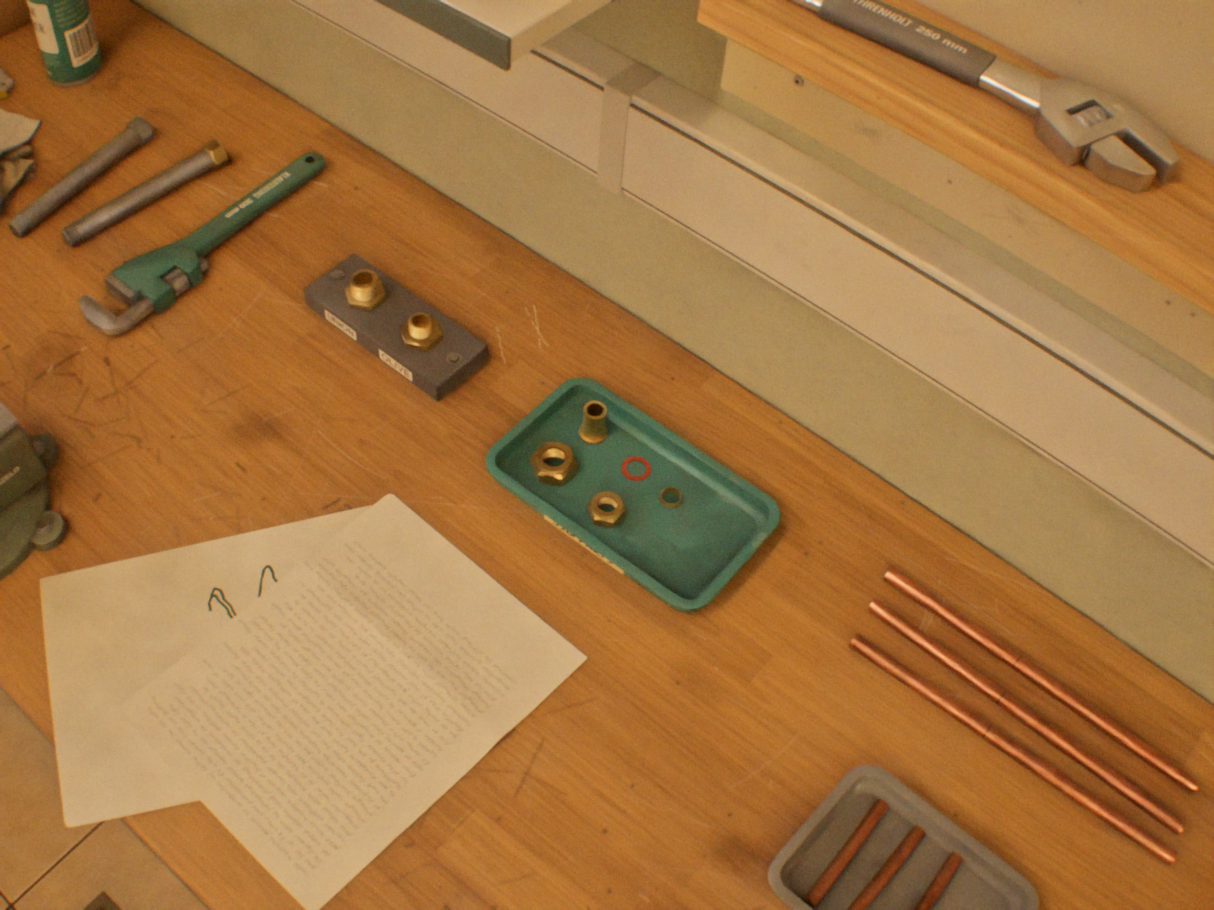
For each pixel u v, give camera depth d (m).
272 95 1.311
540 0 0.732
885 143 0.799
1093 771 0.905
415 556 0.988
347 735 0.895
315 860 0.840
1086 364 0.792
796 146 0.894
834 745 0.917
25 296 1.126
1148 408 0.778
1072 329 0.808
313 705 0.907
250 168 1.241
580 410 1.079
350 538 0.992
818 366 1.034
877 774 0.884
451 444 1.055
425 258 1.179
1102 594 0.971
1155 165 0.625
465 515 1.015
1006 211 0.768
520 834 0.864
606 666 0.945
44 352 1.087
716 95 0.914
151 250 1.167
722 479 1.033
